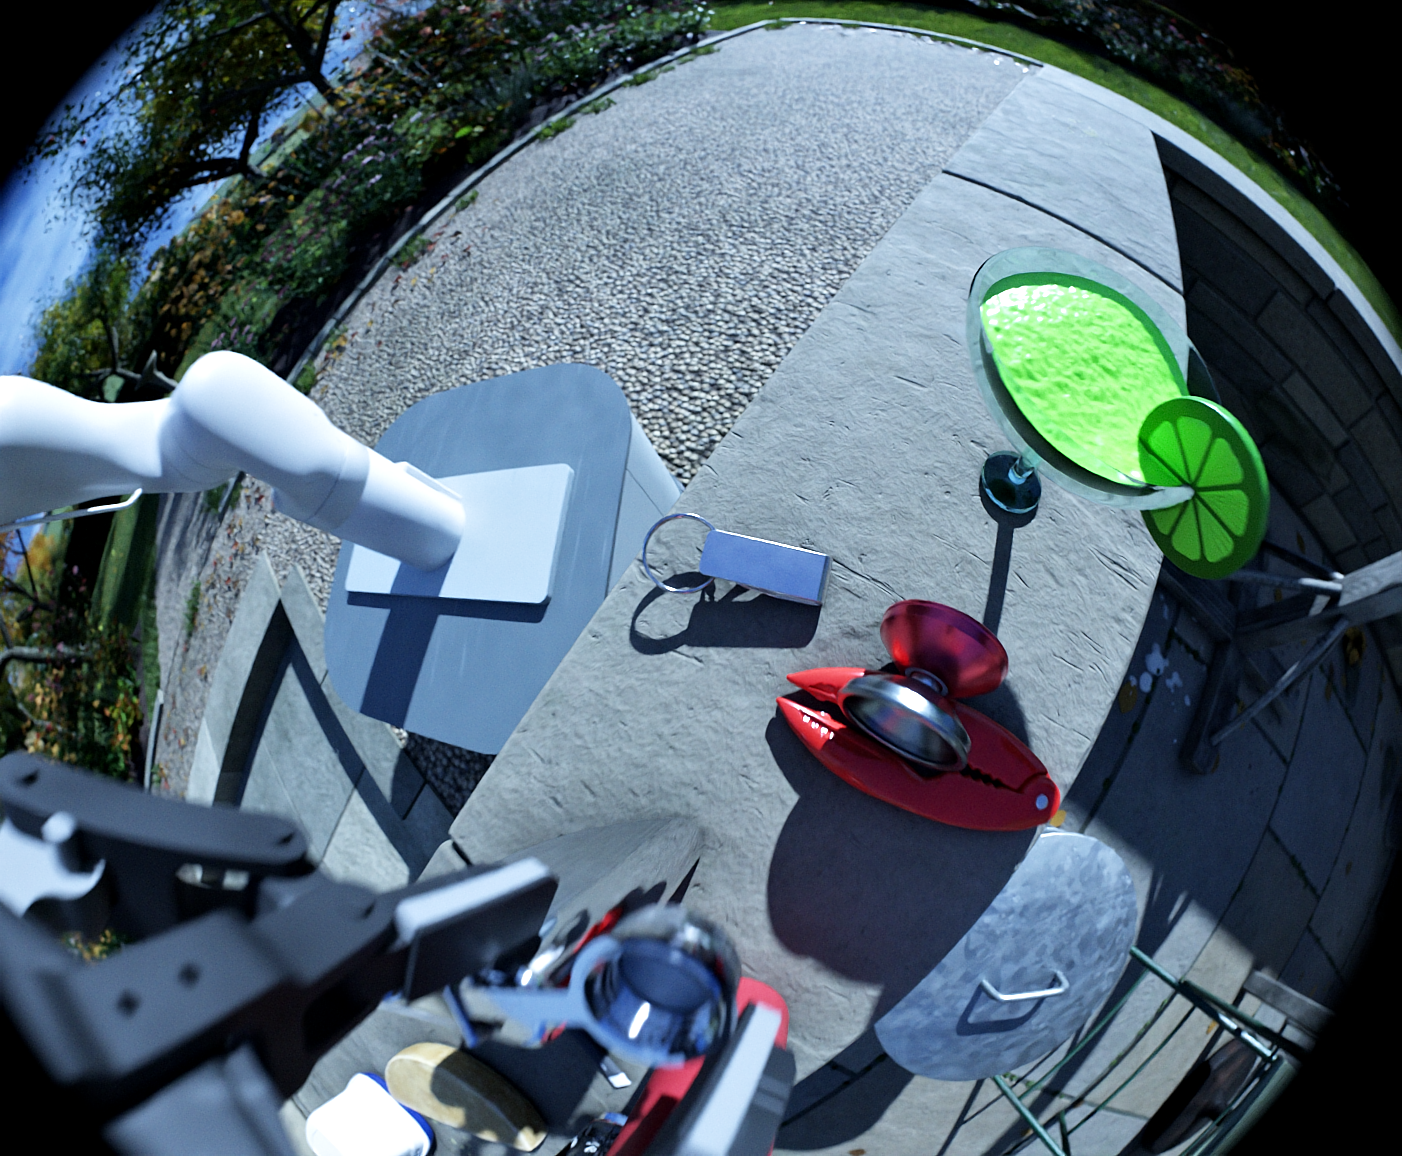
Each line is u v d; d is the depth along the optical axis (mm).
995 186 226
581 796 212
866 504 205
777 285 806
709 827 191
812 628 200
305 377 1386
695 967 52
